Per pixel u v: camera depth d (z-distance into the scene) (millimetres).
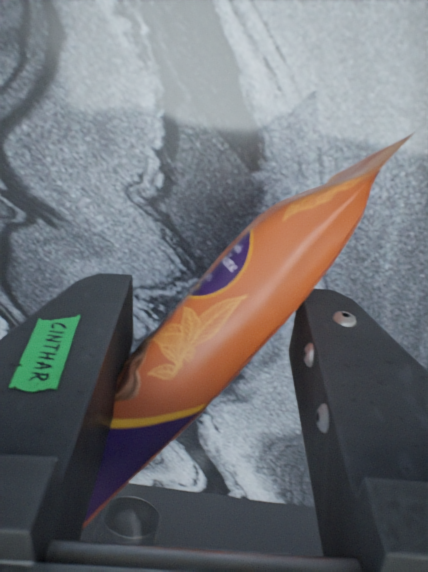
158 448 130
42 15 189
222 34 189
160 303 240
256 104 199
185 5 185
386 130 200
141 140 207
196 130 204
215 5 185
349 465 88
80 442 92
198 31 189
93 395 101
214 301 125
